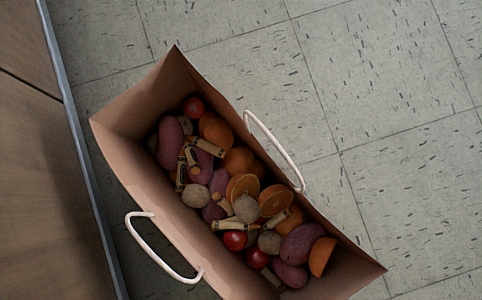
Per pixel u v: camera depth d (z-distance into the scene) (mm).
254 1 897
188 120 791
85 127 859
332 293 575
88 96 868
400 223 835
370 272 553
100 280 638
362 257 633
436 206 840
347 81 874
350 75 876
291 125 861
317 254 670
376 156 853
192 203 717
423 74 877
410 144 857
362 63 880
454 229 834
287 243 711
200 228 693
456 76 877
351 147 856
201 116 790
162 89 653
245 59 880
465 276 822
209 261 590
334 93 871
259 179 791
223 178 743
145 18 891
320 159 852
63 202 597
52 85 703
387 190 844
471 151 855
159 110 733
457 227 835
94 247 657
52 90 696
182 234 584
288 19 892
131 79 873
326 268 721
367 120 863
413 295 817
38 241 493
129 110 622
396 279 821
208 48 883
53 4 895
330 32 889
